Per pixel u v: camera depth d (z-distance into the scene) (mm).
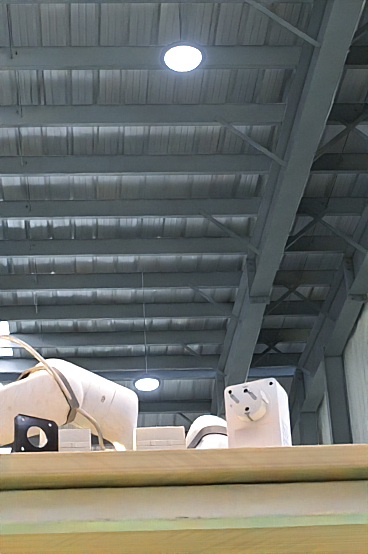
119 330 18233
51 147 13384
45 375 1972
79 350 18886
